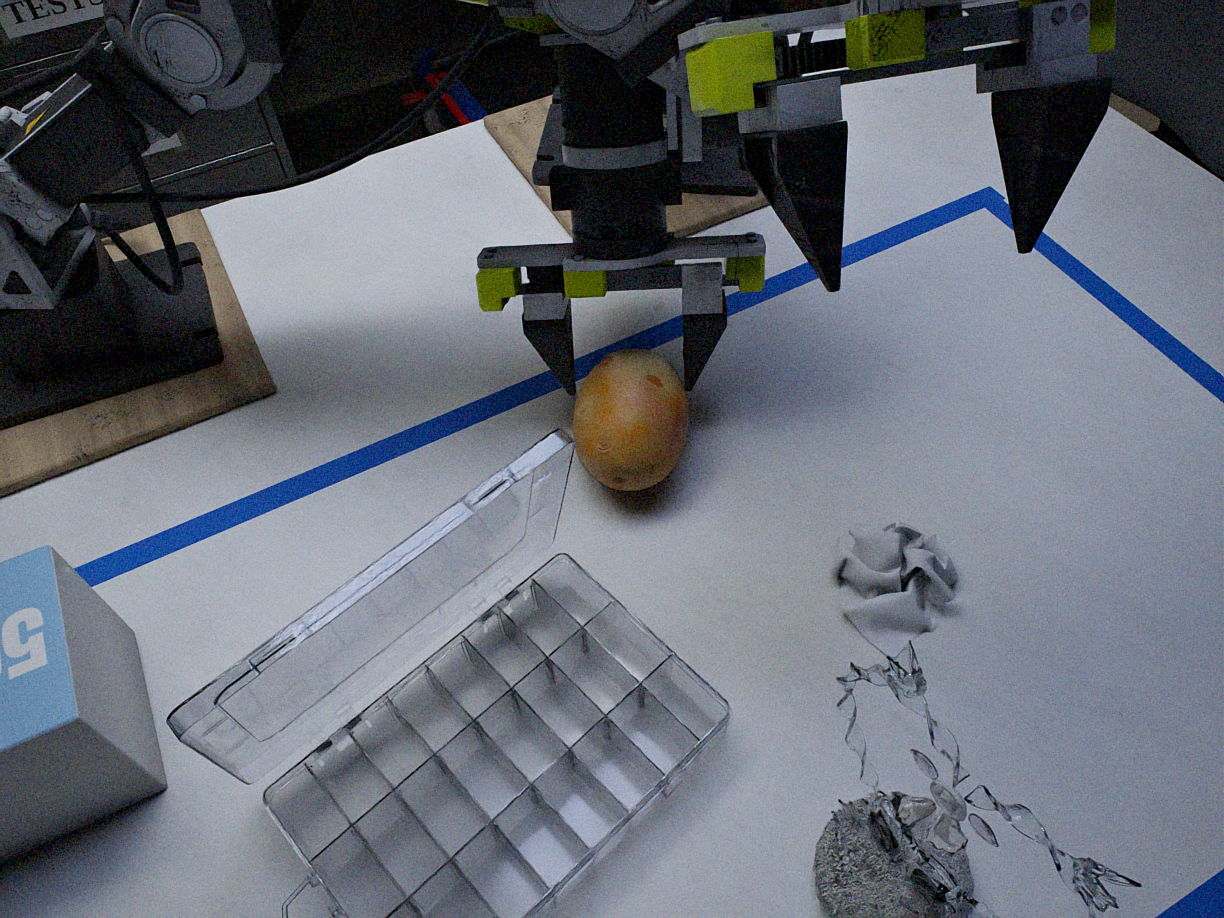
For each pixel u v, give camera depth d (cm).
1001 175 75.8
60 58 135.3
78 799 44.5
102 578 55.2
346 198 76.2
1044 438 59.7
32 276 55.8
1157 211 72.7
